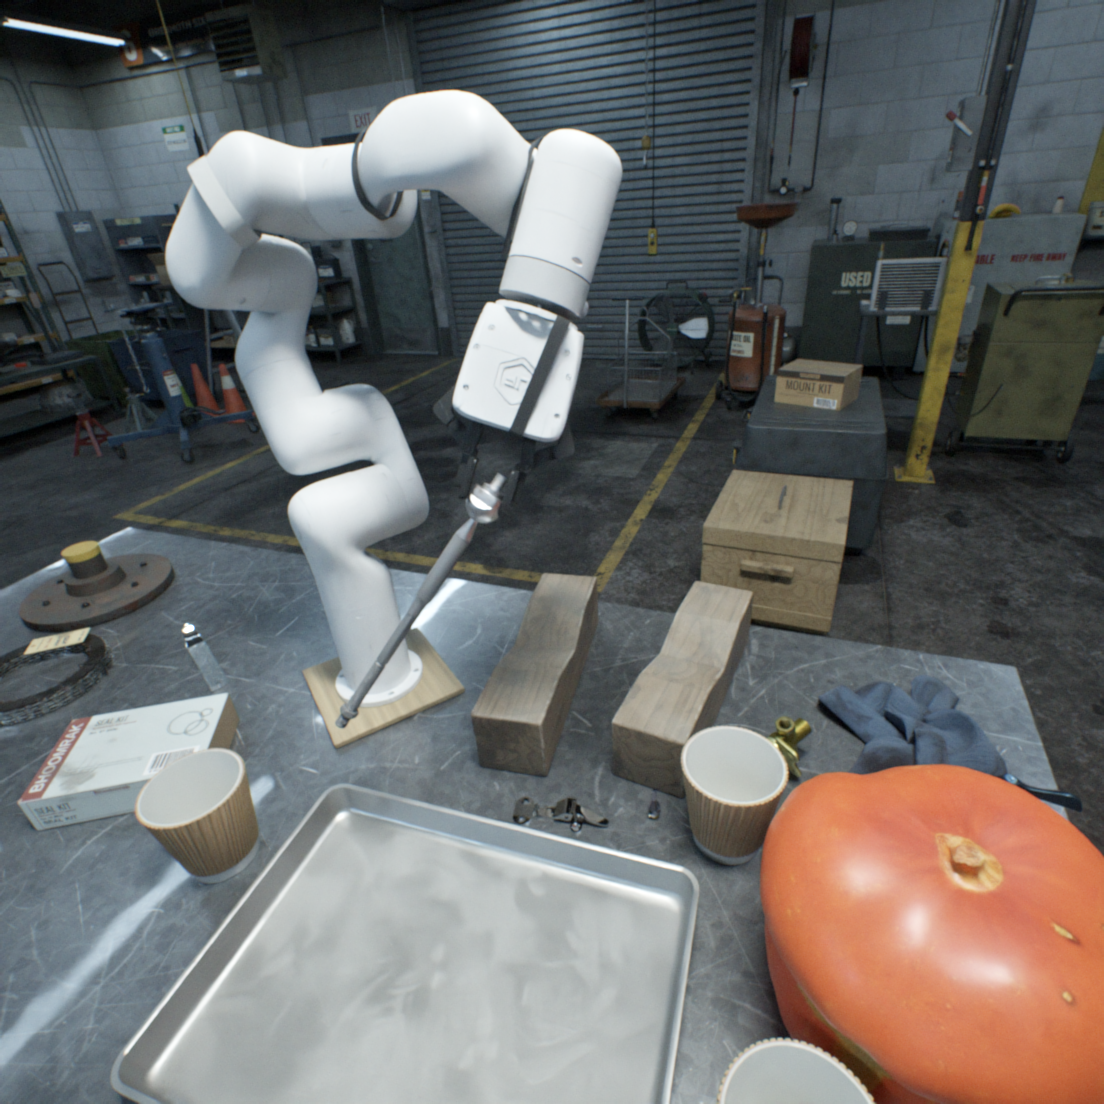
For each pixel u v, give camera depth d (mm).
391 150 527
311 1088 511
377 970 588
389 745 837
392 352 7638
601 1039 527
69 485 4334
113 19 6801
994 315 3295
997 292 3298
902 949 401
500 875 662
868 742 745
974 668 888
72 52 7168
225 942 600
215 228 632
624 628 1027
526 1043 528
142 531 1487
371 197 574
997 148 2727
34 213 7092
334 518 763
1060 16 4312
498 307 537
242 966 599
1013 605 2432
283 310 771
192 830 620
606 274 6160
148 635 1103
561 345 544
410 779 784
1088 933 399
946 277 3041
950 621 2373
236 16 5497
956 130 2748
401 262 7094
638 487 3652
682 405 4976
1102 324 3128
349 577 802
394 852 695
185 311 7969
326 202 635
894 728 774
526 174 540
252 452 4687
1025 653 2190
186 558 1351
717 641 854
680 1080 500
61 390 5650
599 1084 500
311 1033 546
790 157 4850
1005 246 4638
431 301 7014
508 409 551
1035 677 2084
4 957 623
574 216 513
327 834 721
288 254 741
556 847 660
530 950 594
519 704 758
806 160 5196
